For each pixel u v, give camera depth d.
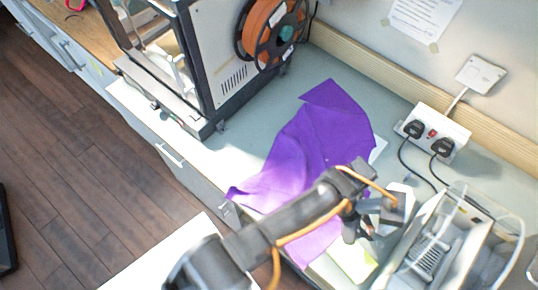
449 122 0.813
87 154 1.868
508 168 0.877
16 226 1.661
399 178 0.856
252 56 0.818
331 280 0.732
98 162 1.845
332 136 0.911
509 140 0.835
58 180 1.787
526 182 0.858
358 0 0.873
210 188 1.104
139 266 0.736
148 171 1.823
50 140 1.906
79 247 1.617
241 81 0.850
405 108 0.966
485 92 0.797
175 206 1.728
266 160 0.860
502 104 0.801
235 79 0.820
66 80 2.124
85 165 1.834
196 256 0.364
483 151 0.901
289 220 0.448
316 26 1.020
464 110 0.865
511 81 0.746
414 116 0.829
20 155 1.856
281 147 0.885
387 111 0.960
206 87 0.737
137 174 1.813
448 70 0.837
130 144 1.904
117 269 1.571
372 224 0.759
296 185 0.831
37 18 1.691
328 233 0.780
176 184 1.789
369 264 0.707
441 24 0.762
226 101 0.850
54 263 1.579
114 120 1.982
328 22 1.002
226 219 1.449
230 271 0.361
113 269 1.571
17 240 1.628
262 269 1.584
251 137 0.908
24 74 2.141
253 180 0.821
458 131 0.801
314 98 0.974
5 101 2.034
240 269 0.369
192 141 0.898
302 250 0.760
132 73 0.915
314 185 0.537
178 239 0.767
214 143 0.896
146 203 1.734
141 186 1.779
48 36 1.789
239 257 0.376
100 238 1.640
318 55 1.063
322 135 0.912
